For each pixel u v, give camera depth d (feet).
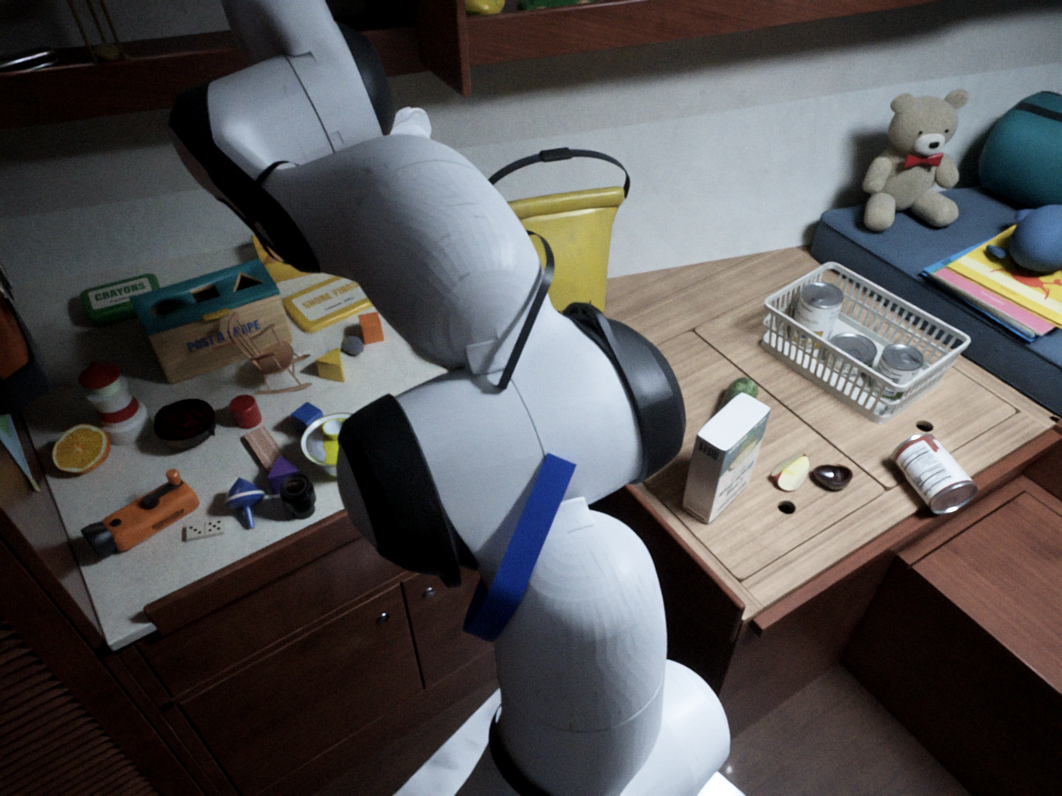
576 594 1.552
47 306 4.925
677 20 4.674
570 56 5.227
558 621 1.551
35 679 3.465
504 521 1.602
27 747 3.701
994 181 5.862
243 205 2.001
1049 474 5.236
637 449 1.688
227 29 4.637
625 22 4.610
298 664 4.432
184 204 5.107
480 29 4.451
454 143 5.379
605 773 1.845
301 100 2.303
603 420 1.638
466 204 1.645
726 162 5.866
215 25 4.608
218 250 5.284
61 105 4.109
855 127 5.960
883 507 4.649
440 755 3.418
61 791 3.993
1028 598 4.801
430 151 1.800
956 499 4.558
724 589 4.143
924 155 5.551
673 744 2.191
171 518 3.842
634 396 1.657
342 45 2.348
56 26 4.413
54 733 3.737
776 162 5.950
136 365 4.595
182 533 3.857
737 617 4.139
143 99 4.197
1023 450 4.978
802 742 5.638
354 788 5.460
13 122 4.099
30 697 3.498
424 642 5.039
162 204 5.072
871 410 5.031
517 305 1.620
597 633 1.552
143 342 4.718
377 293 1.689
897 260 5.588
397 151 1.801
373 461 1.543
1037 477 5.313
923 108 5.378
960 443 4.955
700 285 5.954
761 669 4.956
